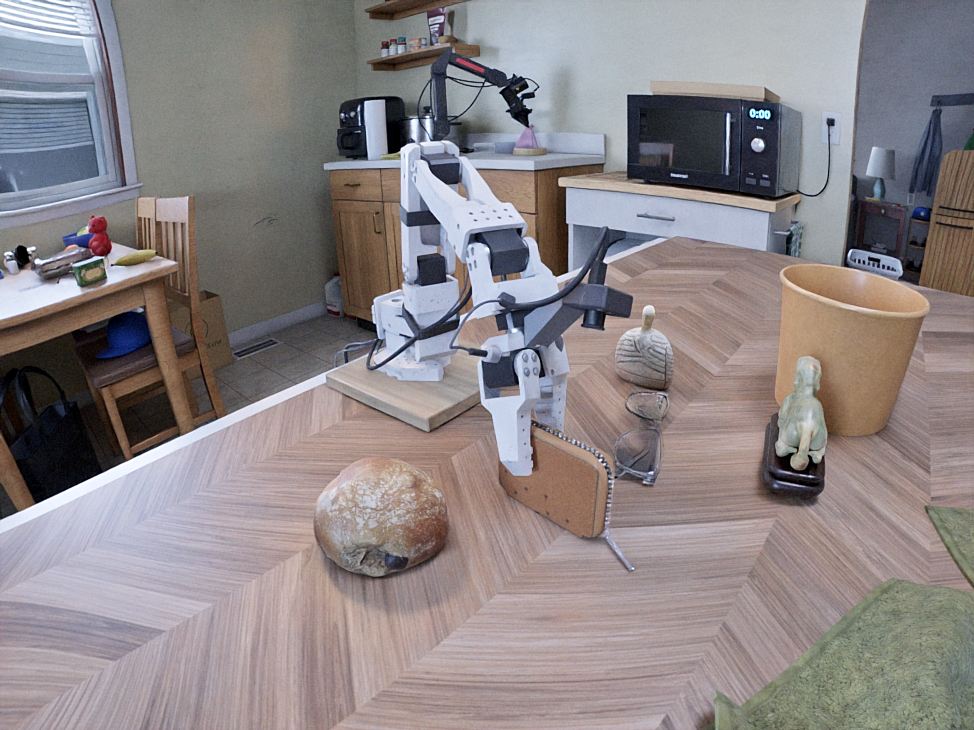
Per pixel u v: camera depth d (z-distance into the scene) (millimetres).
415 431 557
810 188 1658
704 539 392
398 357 648
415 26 2529
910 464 444
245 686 278
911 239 4132
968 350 691
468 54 2296
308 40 2624
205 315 2447
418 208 525
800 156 1638
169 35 2046
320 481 480
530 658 306
